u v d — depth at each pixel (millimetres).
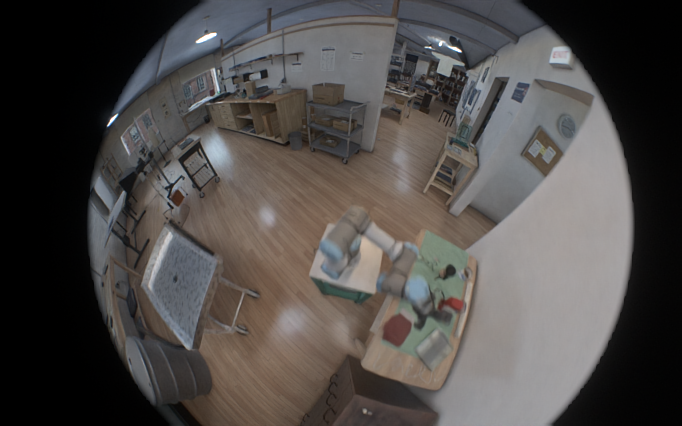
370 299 1427
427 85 4211
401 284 421
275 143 2599
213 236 1507
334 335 1216
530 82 466
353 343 1195
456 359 581
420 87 4029
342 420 338
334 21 983
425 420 332
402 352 608
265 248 1552
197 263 711
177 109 2090
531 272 425
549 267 328
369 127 2274
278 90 1860
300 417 704
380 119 3588
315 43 1344
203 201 1747
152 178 1888
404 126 3539
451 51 3226
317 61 1613
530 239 501
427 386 504
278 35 1221
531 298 364
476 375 387
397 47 6688
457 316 713
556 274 278
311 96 2191
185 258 699
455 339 643
